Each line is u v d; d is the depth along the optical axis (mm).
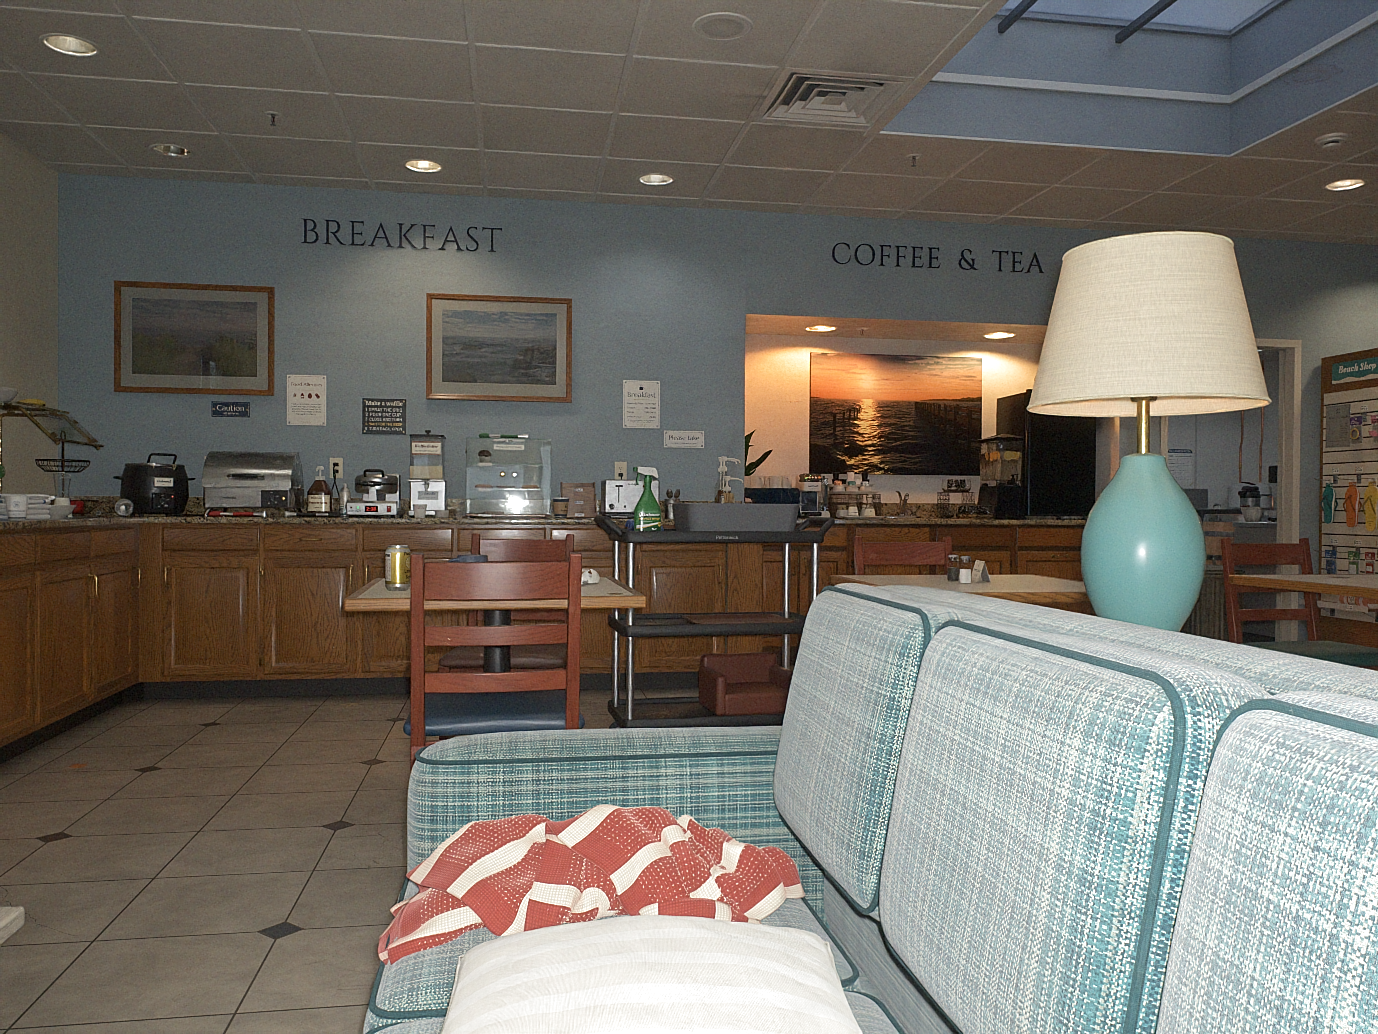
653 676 5646
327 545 5270
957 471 7186
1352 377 6596
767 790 1725
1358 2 4398
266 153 5273
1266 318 6821
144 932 2400
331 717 4824
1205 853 681
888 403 7100
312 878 2753
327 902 2588
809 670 1561
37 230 5387
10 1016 2004
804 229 6305
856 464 7067
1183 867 760
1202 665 834
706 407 6220
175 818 3266
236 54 4110
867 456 7079
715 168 5455
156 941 2351
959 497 7231
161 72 4287
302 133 4982
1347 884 560
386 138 5042
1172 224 6484
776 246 6278
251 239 5789
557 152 5223
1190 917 680
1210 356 1416
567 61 4154
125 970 2205
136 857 2906
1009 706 947
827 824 1353
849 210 6209
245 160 5383
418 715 2405
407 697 5336
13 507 3889
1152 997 762
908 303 6418
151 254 5706
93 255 5658
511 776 1661
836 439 7042
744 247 6246
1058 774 852
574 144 5106
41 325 5438
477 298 5965
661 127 4871
